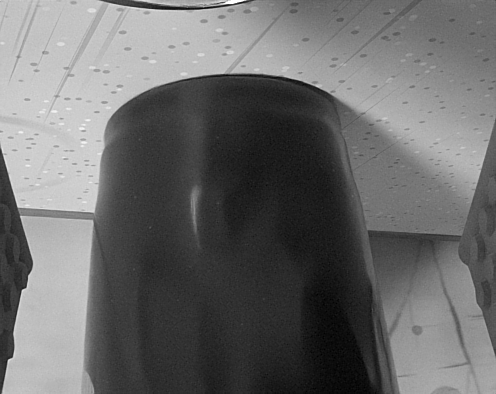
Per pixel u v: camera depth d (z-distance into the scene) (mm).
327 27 168
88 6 153
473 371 356
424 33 173
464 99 208
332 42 175
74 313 288
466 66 189
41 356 278
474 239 79
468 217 81
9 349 73
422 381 343
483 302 77
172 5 153
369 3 160
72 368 282
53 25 159
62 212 276
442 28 171
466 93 204
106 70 179
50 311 285
